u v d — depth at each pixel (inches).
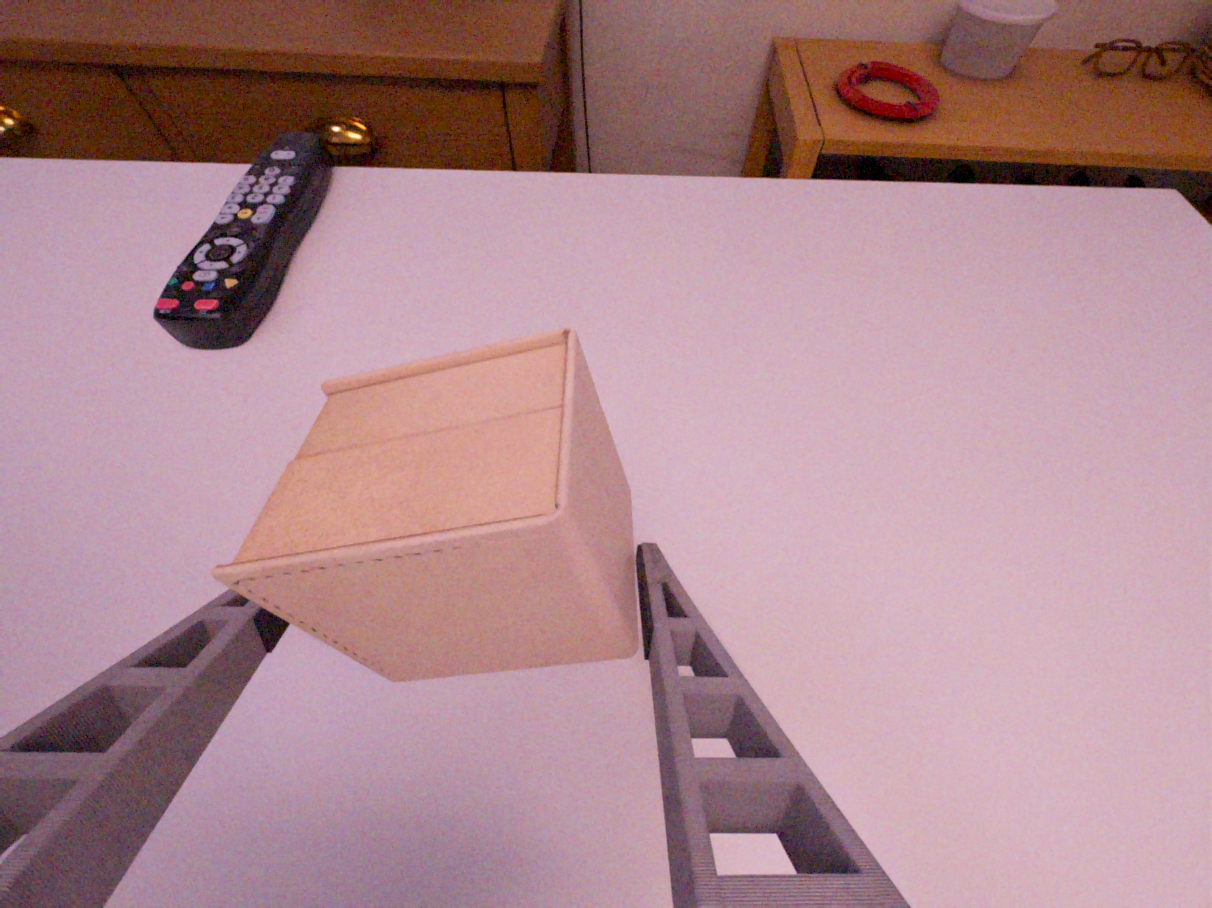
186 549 9.91
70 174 16.59
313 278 14.09
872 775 8.08
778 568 9.86
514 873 7.38
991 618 9.41
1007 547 10.16
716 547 10.07
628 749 8.22
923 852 7.57
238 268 12.58
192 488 10.61
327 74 22.26
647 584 4.47
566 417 3.60
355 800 7.82
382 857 7.46
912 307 13.80
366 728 8.33
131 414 11.58
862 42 30.25
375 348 12.75
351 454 4.09
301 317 13.28
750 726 3.33
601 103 34.98
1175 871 7.50
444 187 16.48
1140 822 7.80
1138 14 29.28
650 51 32.26
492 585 3.60
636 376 12.38
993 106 26.26
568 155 35.88
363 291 13.84
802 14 30.22
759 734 3.24
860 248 15.11
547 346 4.48
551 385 4.08
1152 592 9.71
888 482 10.91
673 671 3.57
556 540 3.17
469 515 3.33
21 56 22.37
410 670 4.86
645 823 7.71
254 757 8.10
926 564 9.95
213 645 3.52
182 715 3.17
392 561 3.33
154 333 12.92
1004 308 13.82
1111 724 8.51
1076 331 13.39
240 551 3.64
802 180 16.97
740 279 14.31
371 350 12.71
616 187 16.61
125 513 10.29
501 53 21.53
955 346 13.05
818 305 13.79
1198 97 27.10
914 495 10.75
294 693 8.59
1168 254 15.15
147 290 13.75
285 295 13.71
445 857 7.47
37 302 13.45
